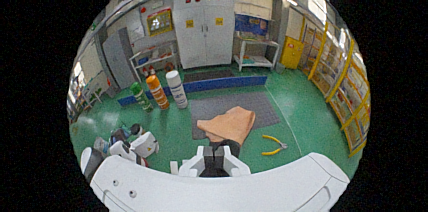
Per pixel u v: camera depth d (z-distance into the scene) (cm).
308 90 199.3
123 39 117.1
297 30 188.4
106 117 137.8
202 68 240.9
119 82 187.9
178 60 239.3
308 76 234.2
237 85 65.7
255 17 170.3
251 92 63.0
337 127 113.1
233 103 56.9
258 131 45.6
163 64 242.4
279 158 35.7
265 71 240.6
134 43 157.5
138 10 88.3
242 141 40.7
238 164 6.9
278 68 229.2
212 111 53.4
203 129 45.2
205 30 164.2
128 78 193.2
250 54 268.3
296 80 225.4
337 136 98.2
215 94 62.0
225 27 164.5
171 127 47.0
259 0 128.9
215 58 221.7
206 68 242.7
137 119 49.0
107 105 165.8
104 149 63.3
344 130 90.0
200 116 51.3
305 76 251.8
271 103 57.3
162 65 242.3
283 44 196.8
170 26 155.8
